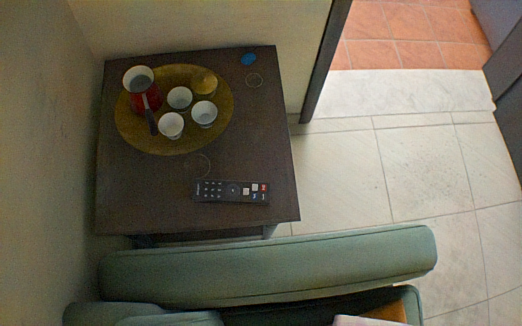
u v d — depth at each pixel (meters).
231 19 0.994
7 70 0.553
